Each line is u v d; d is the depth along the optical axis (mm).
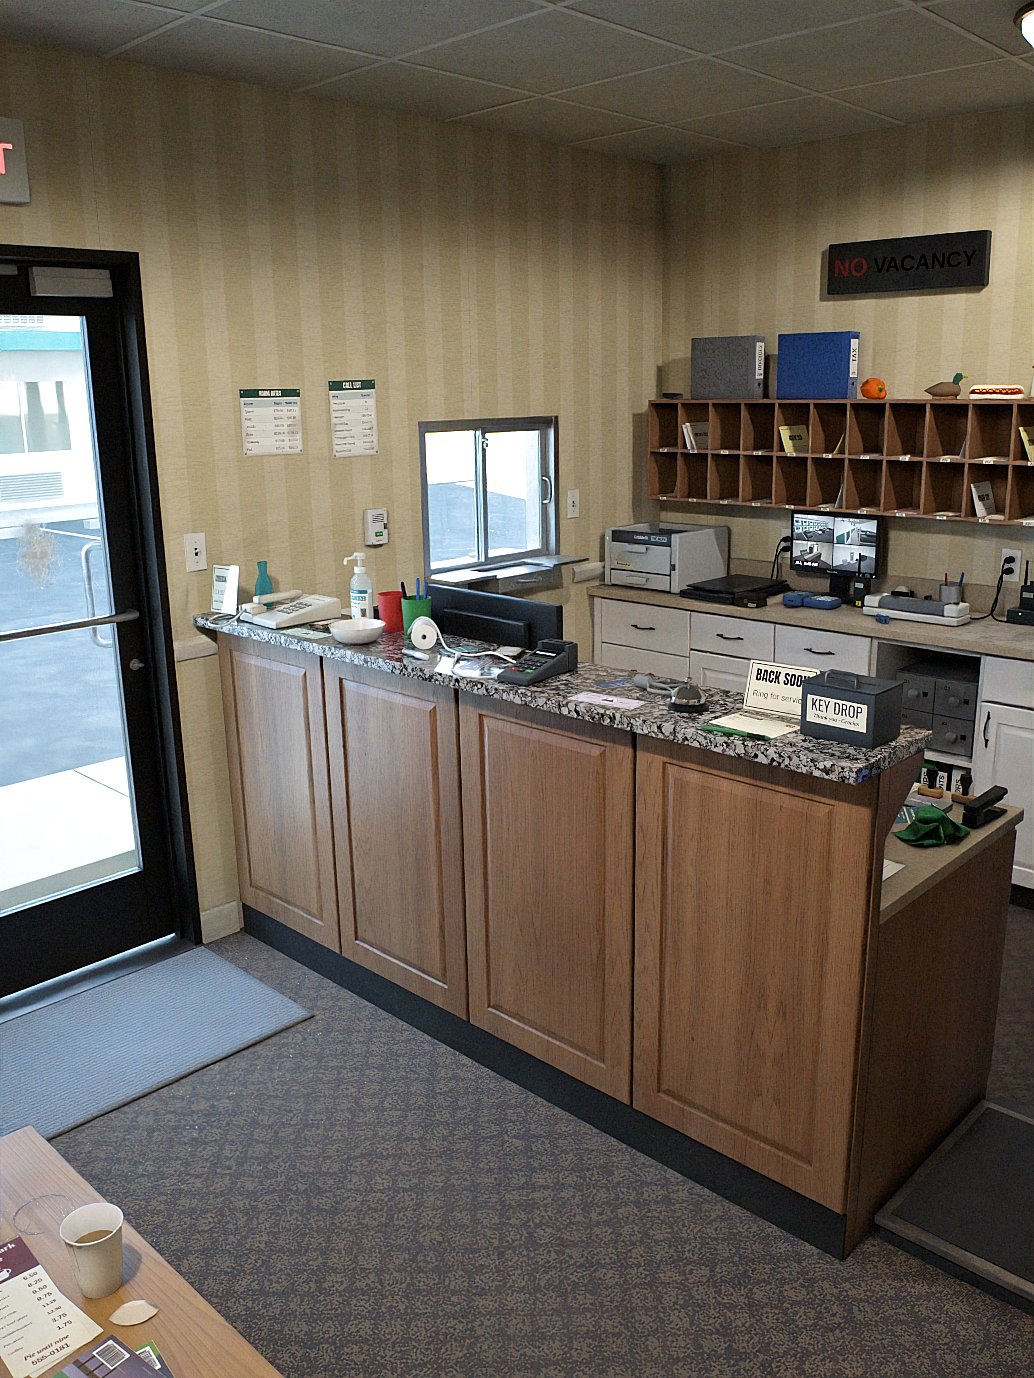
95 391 3209
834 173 4144
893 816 2071
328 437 3682
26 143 2856
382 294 3742
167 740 3485
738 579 4560
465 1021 2972
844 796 2041
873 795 2006
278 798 3388
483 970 2863
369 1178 2534
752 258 4448
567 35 2890
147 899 3597
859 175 4080
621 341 4636
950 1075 2526
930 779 2658
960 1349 2032
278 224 3421
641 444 4835
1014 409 3638
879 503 4273
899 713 2088
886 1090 2268
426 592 3006
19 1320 1593
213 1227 2384
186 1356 1535
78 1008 3247
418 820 2931
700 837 2292
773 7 2683
